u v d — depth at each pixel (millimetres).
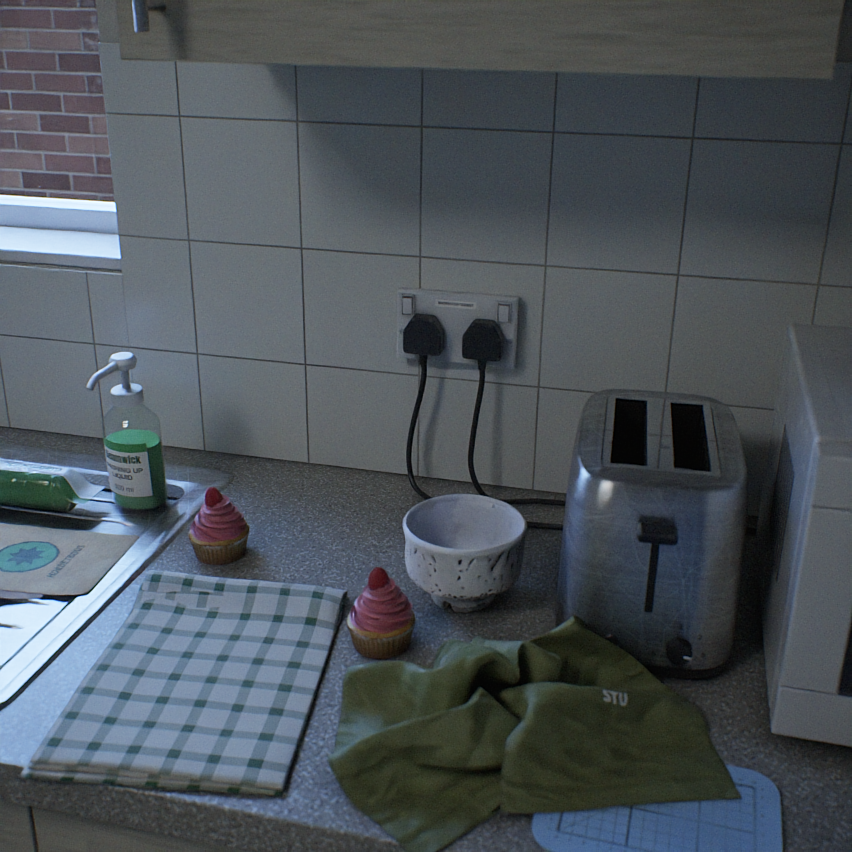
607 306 1207
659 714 880
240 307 1324
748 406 1209
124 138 1278
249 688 926
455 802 799
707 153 1119
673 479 907
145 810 820
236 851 869
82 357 1410
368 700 903
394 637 967
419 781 822
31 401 1458
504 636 1016
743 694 936
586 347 1231
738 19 791
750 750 867
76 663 967
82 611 1043
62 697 920
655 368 1220
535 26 828
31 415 1467
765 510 1092
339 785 822
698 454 1051
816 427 813
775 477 1032
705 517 891
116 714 890
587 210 1172
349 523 1229
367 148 1208
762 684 950
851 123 1074
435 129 1181
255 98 1219
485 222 1206
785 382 1034
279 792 811
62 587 1087
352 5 857
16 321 1415
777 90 1079
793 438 923
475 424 1255
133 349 1386
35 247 1397
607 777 825
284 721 885
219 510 1126
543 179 1171
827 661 827
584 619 949
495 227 1205
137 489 1238
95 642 999
